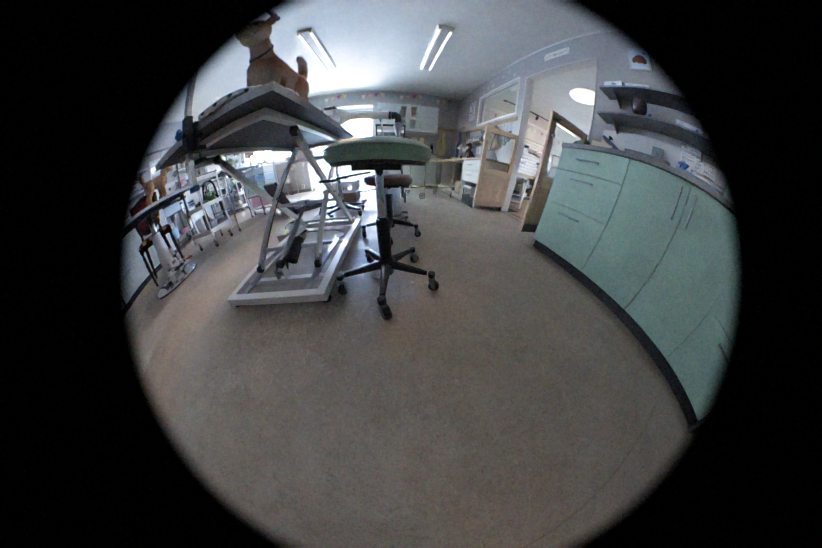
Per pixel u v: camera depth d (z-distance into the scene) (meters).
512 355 0.474
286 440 0.208
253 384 0.284
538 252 1.166
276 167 2.725
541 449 0.241
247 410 0.219
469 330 0.551
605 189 0.576
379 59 1.276
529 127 3.397
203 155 0.173
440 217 1.662
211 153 0.207
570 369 0.418
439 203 2.286
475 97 2.234
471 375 0.421
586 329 0.556
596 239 0.696
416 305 0.631
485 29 0.589
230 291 0.543
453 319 0.587
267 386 0.298
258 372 0.318
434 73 1.762
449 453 0.258
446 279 0.784
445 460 0.245
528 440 0.267
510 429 0.297
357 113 1.033
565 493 0.122
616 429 0.209
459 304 0.652
